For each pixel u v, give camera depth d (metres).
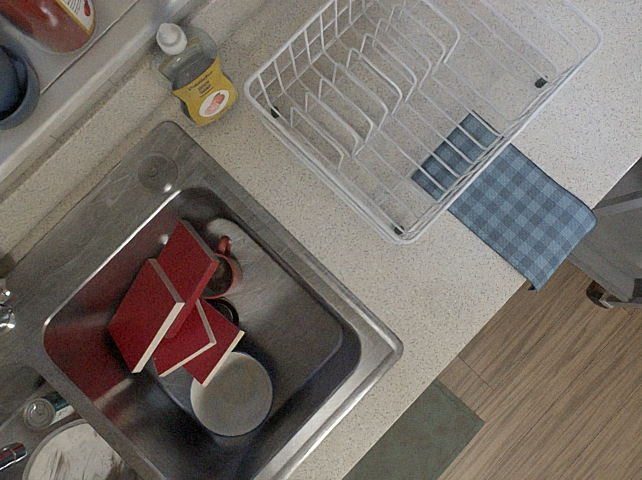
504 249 0.711
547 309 1.616
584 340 1.607
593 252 1.412
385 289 0.710
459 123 0.731
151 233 0.759
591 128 0.731
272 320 0.894
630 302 1.405
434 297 0.709
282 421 0.805
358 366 0.698
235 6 0.691
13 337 0.700
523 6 0.747
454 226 0.718
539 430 1.582
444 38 0.743
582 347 1.605
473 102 0.734
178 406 0.875
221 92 0.659
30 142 0.550
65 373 0.702
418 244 0.716
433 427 1.574
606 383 1.596
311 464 0.689
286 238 0.712
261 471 0.685
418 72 0.738
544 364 1.600
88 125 0.633
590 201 0.722
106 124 0.662
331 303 0.706
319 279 0.708
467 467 1.572
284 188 0.722
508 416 1.586
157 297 0.800
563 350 1.604
